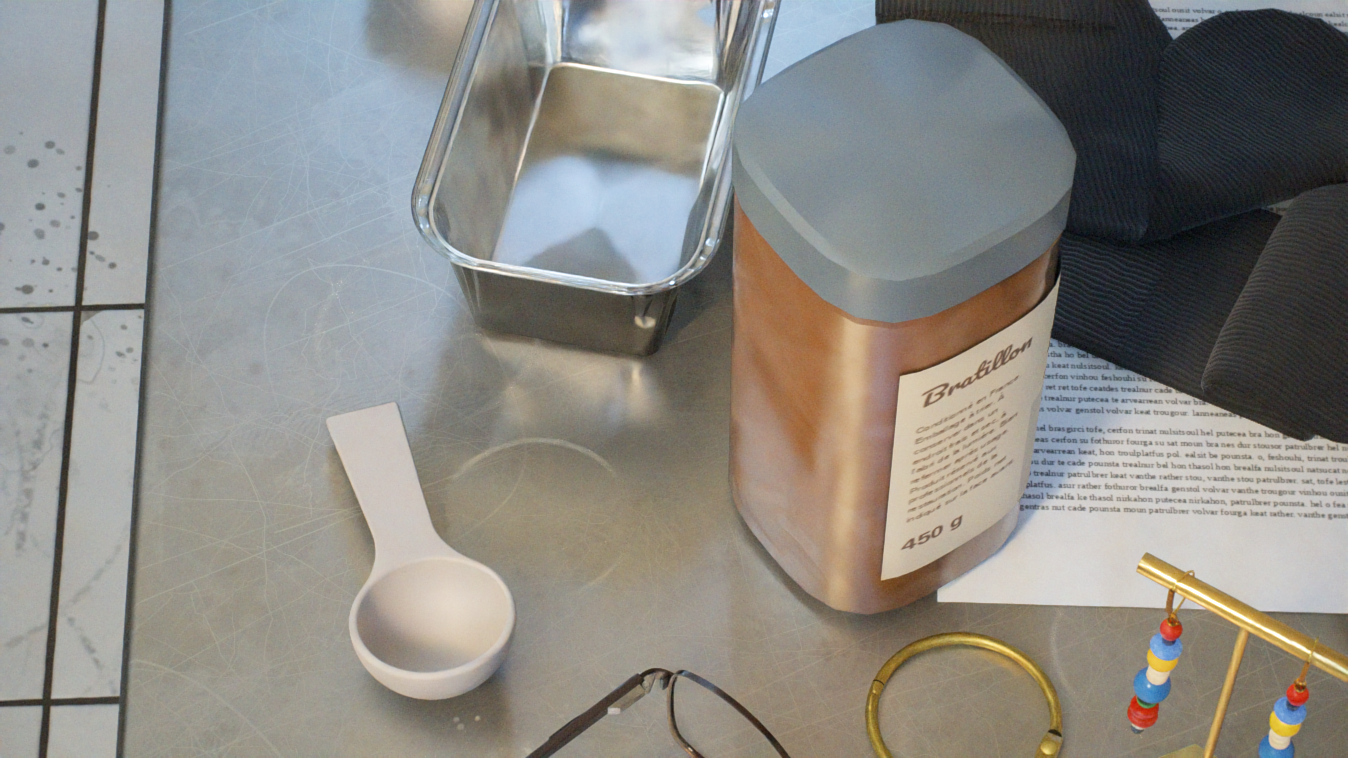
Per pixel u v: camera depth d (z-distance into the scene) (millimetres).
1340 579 980
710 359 1027
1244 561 983
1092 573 980
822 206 845
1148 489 999
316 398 1016
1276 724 854
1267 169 1053
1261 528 991
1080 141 1076
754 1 1053
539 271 978
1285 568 982
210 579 975
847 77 872
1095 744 945
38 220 2160
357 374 1022
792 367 892
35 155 2193
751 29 1054
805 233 841
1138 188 1062
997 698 954
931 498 924
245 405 1014
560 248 1052
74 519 2017
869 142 858
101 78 2235
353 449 990
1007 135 860
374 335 1031
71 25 2264
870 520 925
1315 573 981
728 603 973
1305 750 945
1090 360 1028
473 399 1017
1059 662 962
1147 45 1104
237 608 969
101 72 2239
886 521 926
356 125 1083
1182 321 1034
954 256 836
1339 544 988
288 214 1060
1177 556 984
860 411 883
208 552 981
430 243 980
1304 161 1056
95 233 2153
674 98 1092
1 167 2186
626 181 1070
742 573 979
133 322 2110
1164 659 862
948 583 977
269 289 1041
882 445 894
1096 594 976
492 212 1048
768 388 915
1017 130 861
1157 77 1096
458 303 1039
